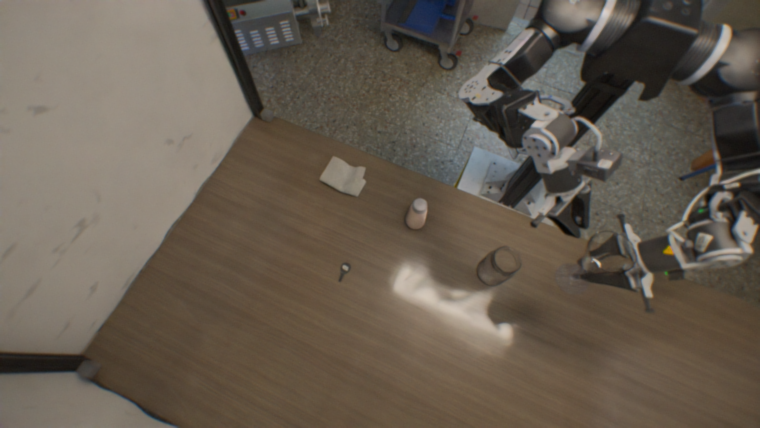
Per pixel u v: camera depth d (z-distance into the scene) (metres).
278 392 0.828
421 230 0.997
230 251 0.963
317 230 0.992
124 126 0.727
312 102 2.054
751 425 0.815
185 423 0.800
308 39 2.257
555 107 2.070
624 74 0.671
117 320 0.886
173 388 0.828
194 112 0.894
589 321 0.904
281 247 0.970
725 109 0.626
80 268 0.762
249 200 1.025
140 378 0.835
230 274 0.938
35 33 0.532
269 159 1.082
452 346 0.874
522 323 0.899
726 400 0.836
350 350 0.867
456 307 0.913
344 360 0.858
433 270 0.951
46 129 0.598
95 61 0.628
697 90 0.672
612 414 0.820
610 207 1.813
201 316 0.894
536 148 0.532
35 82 0.554
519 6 2.418
